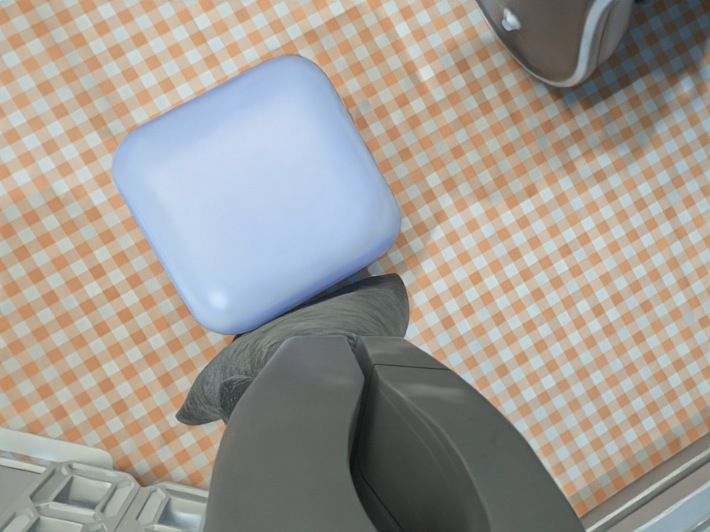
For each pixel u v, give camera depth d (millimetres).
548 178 366
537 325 366
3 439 326
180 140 233
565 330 369
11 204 328
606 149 371
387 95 353
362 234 244
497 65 361
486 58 360
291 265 239
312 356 136
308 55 347
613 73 370
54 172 330
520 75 363
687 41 376
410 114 355
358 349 153
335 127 242
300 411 113
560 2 255
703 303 380
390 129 353
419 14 355
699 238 379
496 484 100
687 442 380
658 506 342
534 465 106
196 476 342
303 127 238
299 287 244
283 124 237
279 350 139
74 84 331
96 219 333
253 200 236
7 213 327
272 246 237
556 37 281
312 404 115
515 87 363
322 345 142
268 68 241
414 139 355
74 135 331
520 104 363
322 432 107
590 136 369
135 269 336
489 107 361
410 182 355
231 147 235
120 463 337
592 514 366
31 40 328
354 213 241
